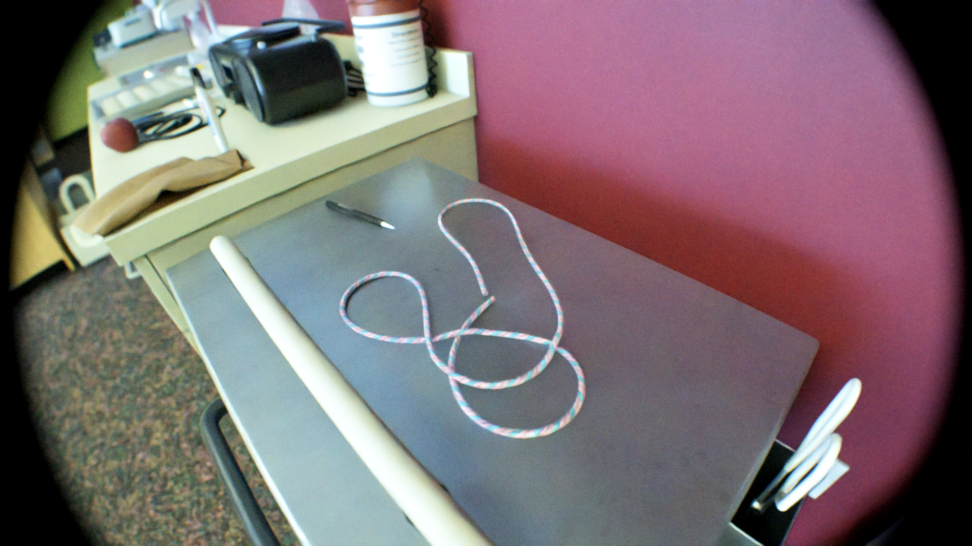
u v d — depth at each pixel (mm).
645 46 511
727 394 322
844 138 399
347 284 454
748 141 478
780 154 458
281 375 362
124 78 1500
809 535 689
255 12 1358
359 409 273
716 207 552
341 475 291
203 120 803
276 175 588
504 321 398
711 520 251
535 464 291
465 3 686
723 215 550
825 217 452
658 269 444
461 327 395
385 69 707
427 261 477
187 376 1381
